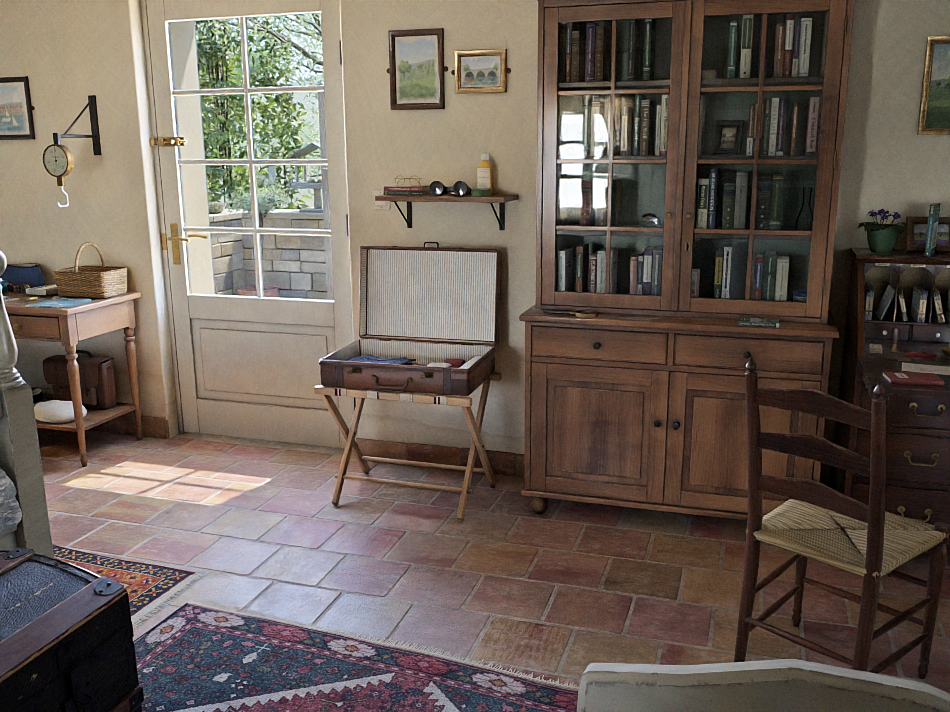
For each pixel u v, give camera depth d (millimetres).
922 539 2288
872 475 2048
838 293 3396
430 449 4076
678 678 904
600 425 3381
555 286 3421
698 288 3336
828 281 3103
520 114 3607
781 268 3205
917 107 3169
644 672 919
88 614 1716
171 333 4471
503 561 3168
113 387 4388
